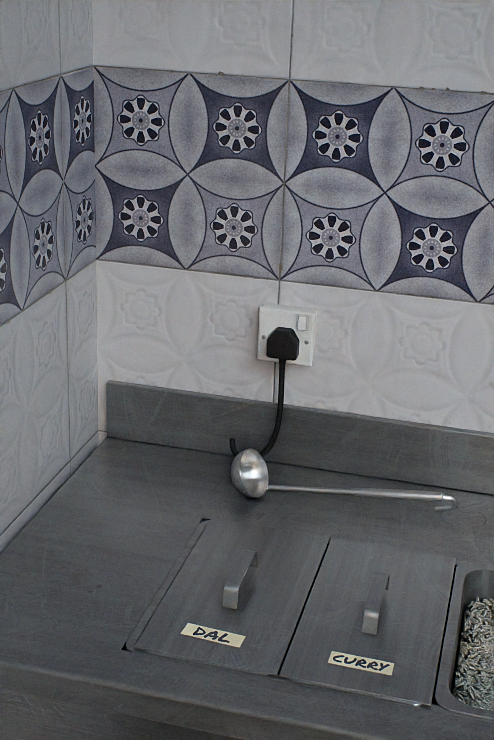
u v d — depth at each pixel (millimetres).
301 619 1384
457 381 1689
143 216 1726
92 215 1734
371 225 1638
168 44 1621
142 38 1628
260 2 1566
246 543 1549
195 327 1770
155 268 1752
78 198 1671
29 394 1590
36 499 1663
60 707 1311
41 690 1293
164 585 1452
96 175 1722
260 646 1329
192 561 1500
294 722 1217
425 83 1547
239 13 1579
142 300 1778
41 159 1528
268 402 1771
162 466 1770
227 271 1723
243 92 1618
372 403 1738
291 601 1420
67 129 1600
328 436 1755
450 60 1528
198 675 1283
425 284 1649
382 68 1555
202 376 1798
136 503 1655
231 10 1581
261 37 1583
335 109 1592
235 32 1590
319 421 1749
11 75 1409
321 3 1545
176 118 1657
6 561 1494
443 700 1252
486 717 1228
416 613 1405
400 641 1349
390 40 1539
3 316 1476
